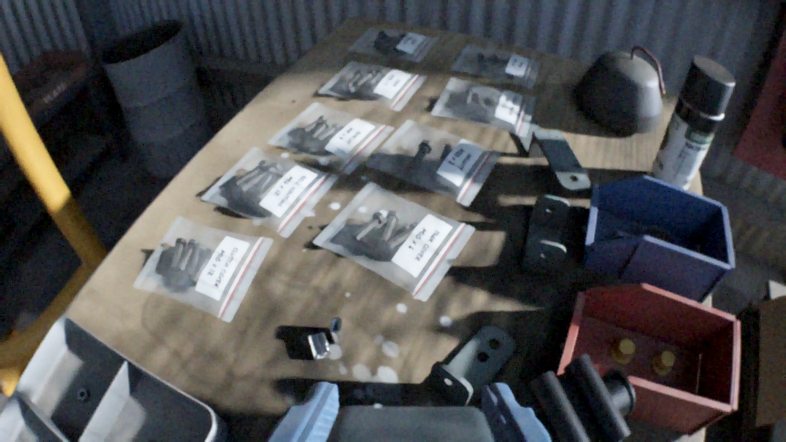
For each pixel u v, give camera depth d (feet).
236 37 6.021
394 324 1.442
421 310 1.473
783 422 2.508
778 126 3.178
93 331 1.416
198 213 1.787
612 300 1.301
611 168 1.901
